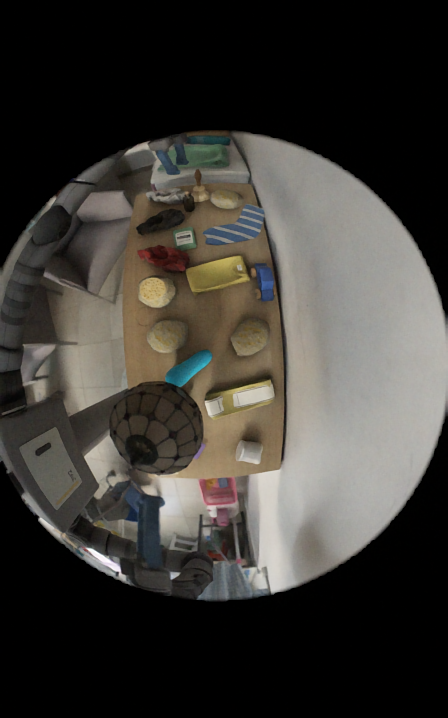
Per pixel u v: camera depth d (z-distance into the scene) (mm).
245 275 496
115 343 1396
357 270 191
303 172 183
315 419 385
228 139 334
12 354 189
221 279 512
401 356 136
